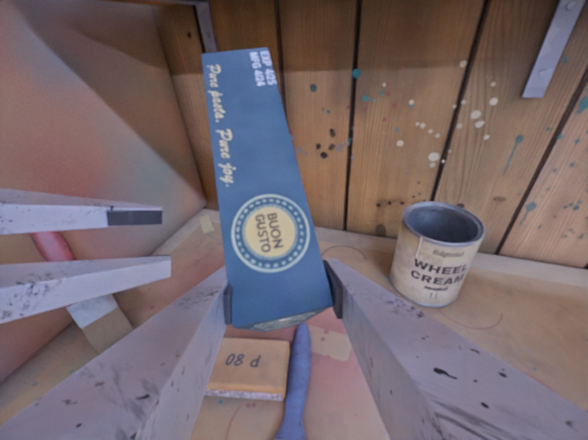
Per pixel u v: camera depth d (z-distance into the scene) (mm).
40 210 153
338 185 558
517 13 336
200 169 662
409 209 421
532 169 425
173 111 564
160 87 525
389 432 52
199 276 501
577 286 432
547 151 410
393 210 548
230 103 125
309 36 426
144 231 540
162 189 567
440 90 409
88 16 390
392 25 385
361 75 433
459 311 407
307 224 103
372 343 60
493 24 349
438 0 355
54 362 379
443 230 446
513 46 354
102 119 430
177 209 618
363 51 414
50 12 349
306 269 96
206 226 634
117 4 426
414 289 410
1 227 149
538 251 495
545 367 335
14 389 352
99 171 438
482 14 359
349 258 516
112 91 438
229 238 99
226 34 466
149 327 61
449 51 380
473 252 361
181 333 58
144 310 444
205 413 316
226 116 122
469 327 385
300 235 101
